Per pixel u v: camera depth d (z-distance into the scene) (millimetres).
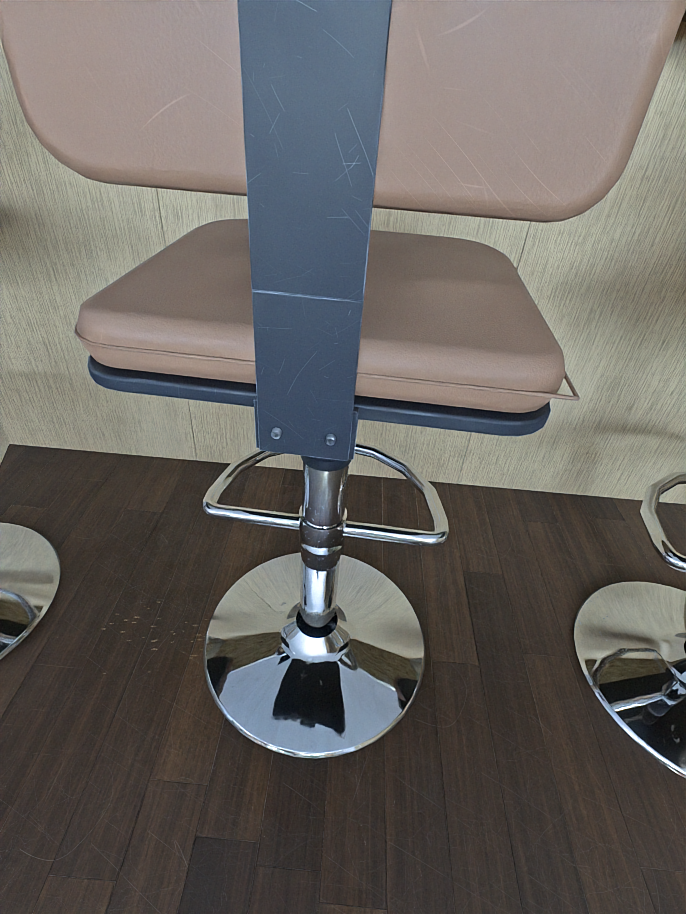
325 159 261
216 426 1175
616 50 226
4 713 740
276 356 335
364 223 278
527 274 912
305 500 640
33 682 779
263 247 292
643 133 772
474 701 796
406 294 422
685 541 1116
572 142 248
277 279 303
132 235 919
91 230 919
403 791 689
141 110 263
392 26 230
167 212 890
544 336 366
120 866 608
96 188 874
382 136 256
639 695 797
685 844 661
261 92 247
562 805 687
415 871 620
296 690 765
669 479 806
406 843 642
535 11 221
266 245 292
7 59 260
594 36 224
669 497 1211
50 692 768
